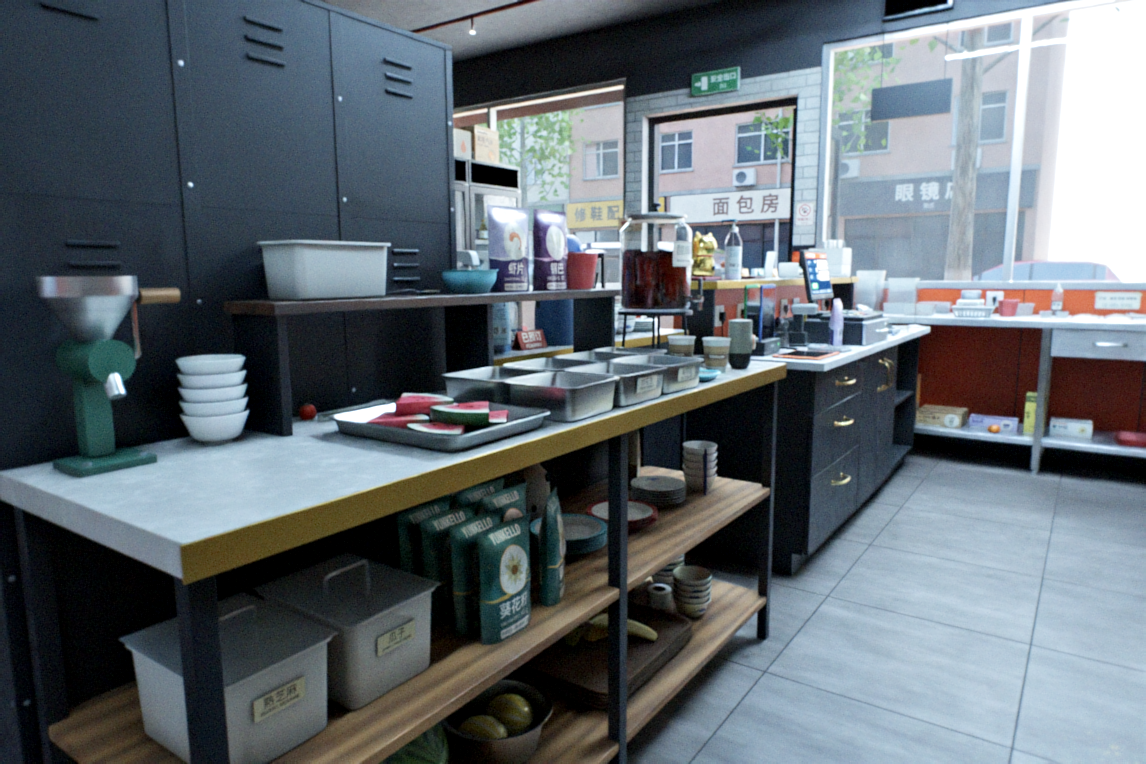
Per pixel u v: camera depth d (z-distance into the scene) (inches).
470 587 51.85
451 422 46.65
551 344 86.77
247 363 49.51
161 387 47.59
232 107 49.97
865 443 129.17
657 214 83.10
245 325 49.10
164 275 47.19
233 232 50.72
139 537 31.31
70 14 41.83
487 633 50.50
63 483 37.80
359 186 58.98
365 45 58.38
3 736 44.45
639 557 65.95
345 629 42.00
